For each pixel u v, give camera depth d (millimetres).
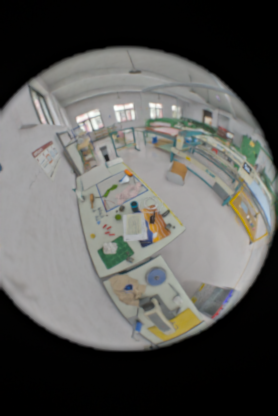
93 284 465
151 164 2662
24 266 114
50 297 110
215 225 1180
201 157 2590
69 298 193
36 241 274
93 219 953
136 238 751
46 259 271
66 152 1230
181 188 1913
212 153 1919
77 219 948
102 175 1395
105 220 920
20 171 275
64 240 531
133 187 1104
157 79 1079
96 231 861
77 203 1183
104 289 516
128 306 371
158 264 590
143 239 733
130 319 193
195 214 1467
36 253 230
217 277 534
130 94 3817
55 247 399
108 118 5119
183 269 954
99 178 1363
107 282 551
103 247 747
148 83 2007
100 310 253
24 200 288
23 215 251
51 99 733
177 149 2046
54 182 747
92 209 1038
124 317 292
